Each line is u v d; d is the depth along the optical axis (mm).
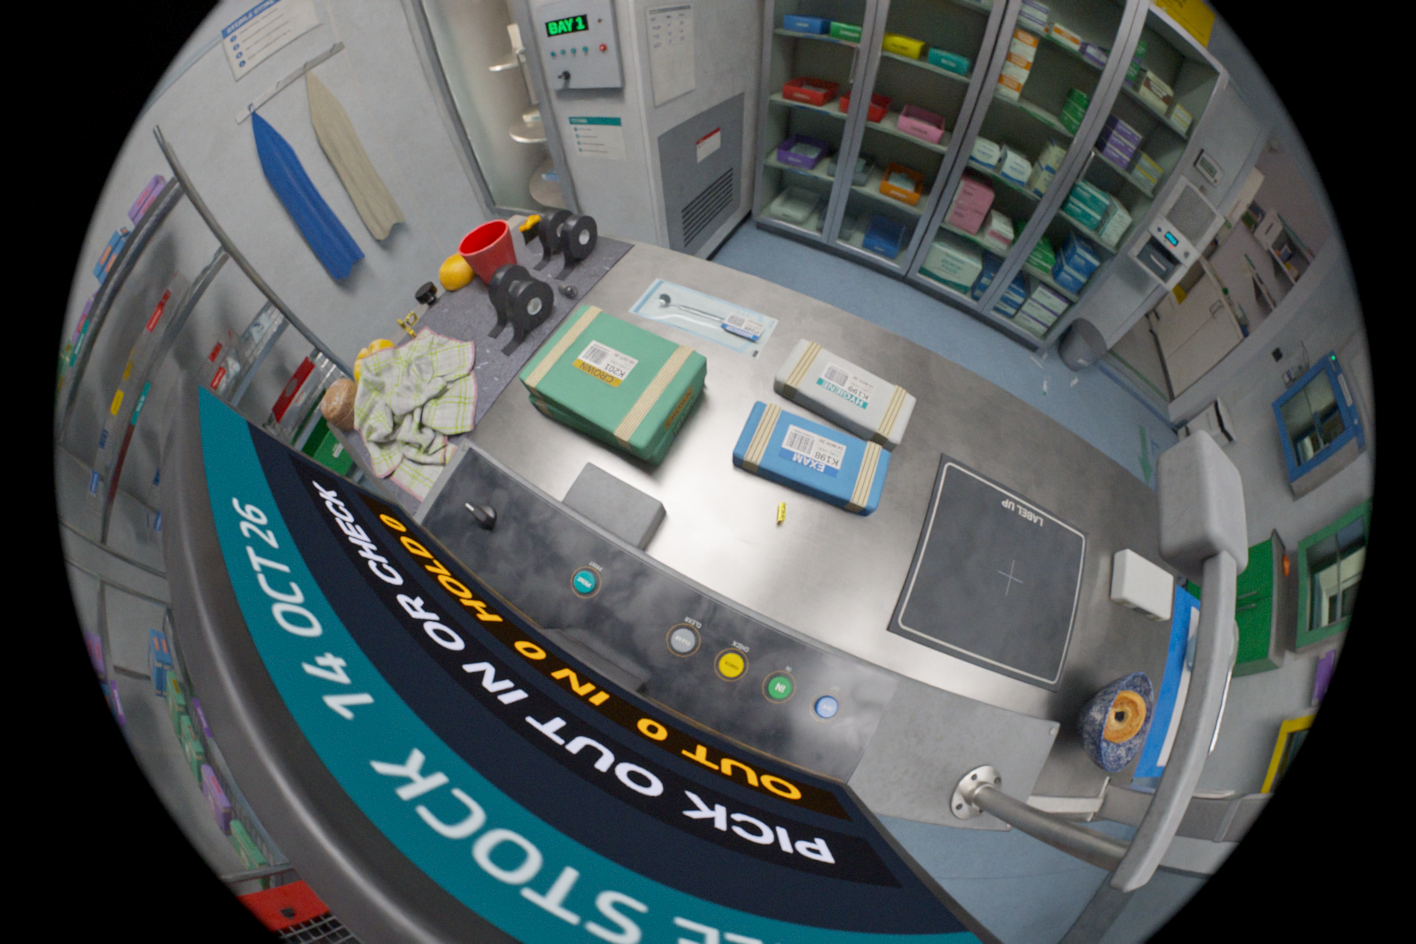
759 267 1934
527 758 92
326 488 170
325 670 59
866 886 73
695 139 1206
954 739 272
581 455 504
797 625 411
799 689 308
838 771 270
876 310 1807
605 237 704
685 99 1019
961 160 1136
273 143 471
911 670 379
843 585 429
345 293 1179
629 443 429
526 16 629
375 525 195
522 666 167
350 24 408
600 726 151
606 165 1151
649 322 601
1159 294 1116
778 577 435
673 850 77
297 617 66
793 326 595
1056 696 334
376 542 172
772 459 460
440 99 1022
